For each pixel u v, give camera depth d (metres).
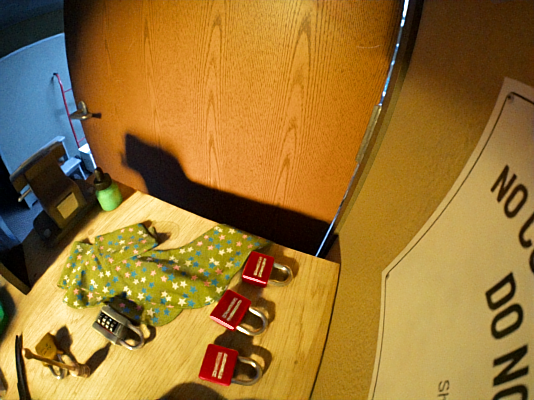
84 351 0.149
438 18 0.107
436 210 0.105
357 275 0.222
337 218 0.443
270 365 0.194
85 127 0.553
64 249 0.249
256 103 0.360
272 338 0.220
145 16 0.277
